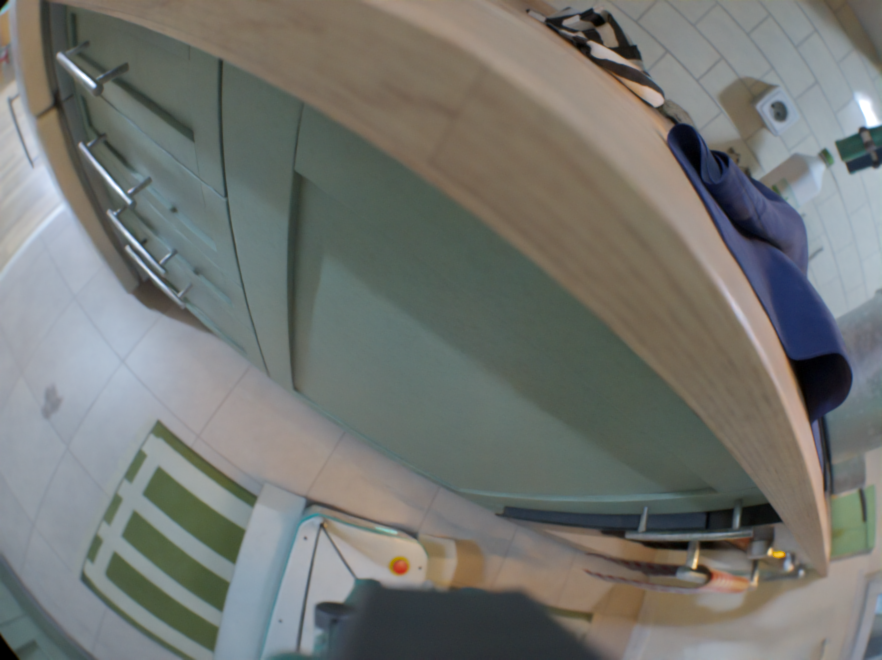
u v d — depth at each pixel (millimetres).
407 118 69
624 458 257
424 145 74
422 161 78
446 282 183
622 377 167
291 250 223
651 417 182
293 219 193
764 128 332
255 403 745
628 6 311
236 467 653
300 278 256
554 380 211
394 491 819
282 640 366
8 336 322
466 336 215
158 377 628
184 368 677
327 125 123
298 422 781
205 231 279
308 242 211
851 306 394
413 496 836
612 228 69
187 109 150
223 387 716
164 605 370
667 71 368
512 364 217
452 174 77
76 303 529
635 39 353
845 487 239
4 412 253
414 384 317
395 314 233
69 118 191
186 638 350
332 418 657
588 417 228
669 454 221
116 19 75
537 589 849
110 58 117
